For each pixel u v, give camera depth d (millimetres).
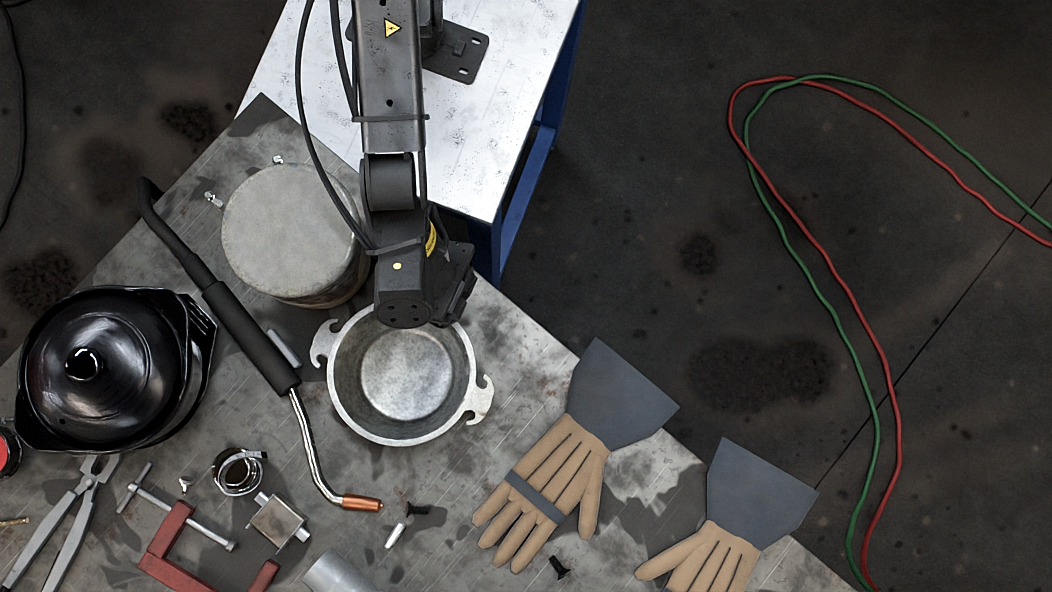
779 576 1126
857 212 2094
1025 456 2016
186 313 1051
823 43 2157
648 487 1139
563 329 2034
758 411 2017
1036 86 2153
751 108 2127
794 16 2166
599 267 2059
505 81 1246
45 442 1025
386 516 1125
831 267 2061
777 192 2084
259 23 2130
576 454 1124
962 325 2058
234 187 1186
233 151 1193
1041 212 2105
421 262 898
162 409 1034
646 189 2090
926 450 2012
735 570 1104
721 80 2136
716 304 2052
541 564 1121
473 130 1234
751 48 2150
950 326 2057
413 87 849
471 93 1242
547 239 2066
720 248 2073
